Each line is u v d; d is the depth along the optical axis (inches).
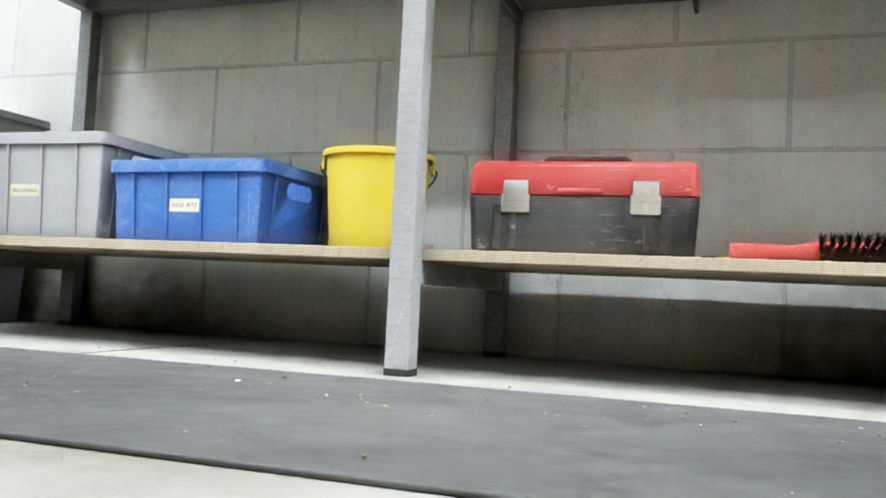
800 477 25.59
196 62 86.81
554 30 74.40
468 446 28.03
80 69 88.69
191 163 63.59
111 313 88.29
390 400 38.69
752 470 26.32
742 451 29.69
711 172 69.18
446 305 76.08
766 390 54.59
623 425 34.49
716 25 69.83
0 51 95.81
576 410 38.41
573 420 35.21
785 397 50.85
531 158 74.34
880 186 64.96
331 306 79.90
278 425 30.33
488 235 54.37
